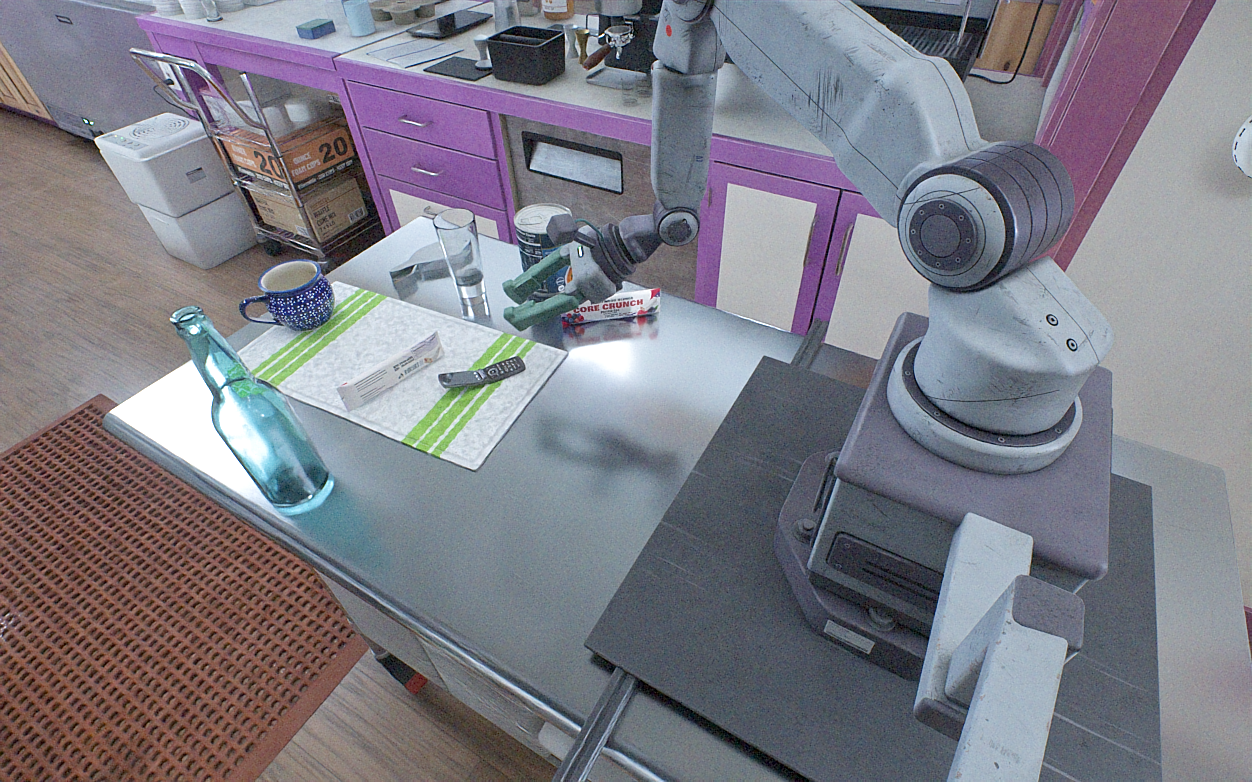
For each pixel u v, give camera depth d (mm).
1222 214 1020
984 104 1576
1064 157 1066
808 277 1573
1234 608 591
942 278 393
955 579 361
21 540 1736
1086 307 380
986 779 214
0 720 1395
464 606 606
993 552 373
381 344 890
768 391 776
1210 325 1128
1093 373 482
